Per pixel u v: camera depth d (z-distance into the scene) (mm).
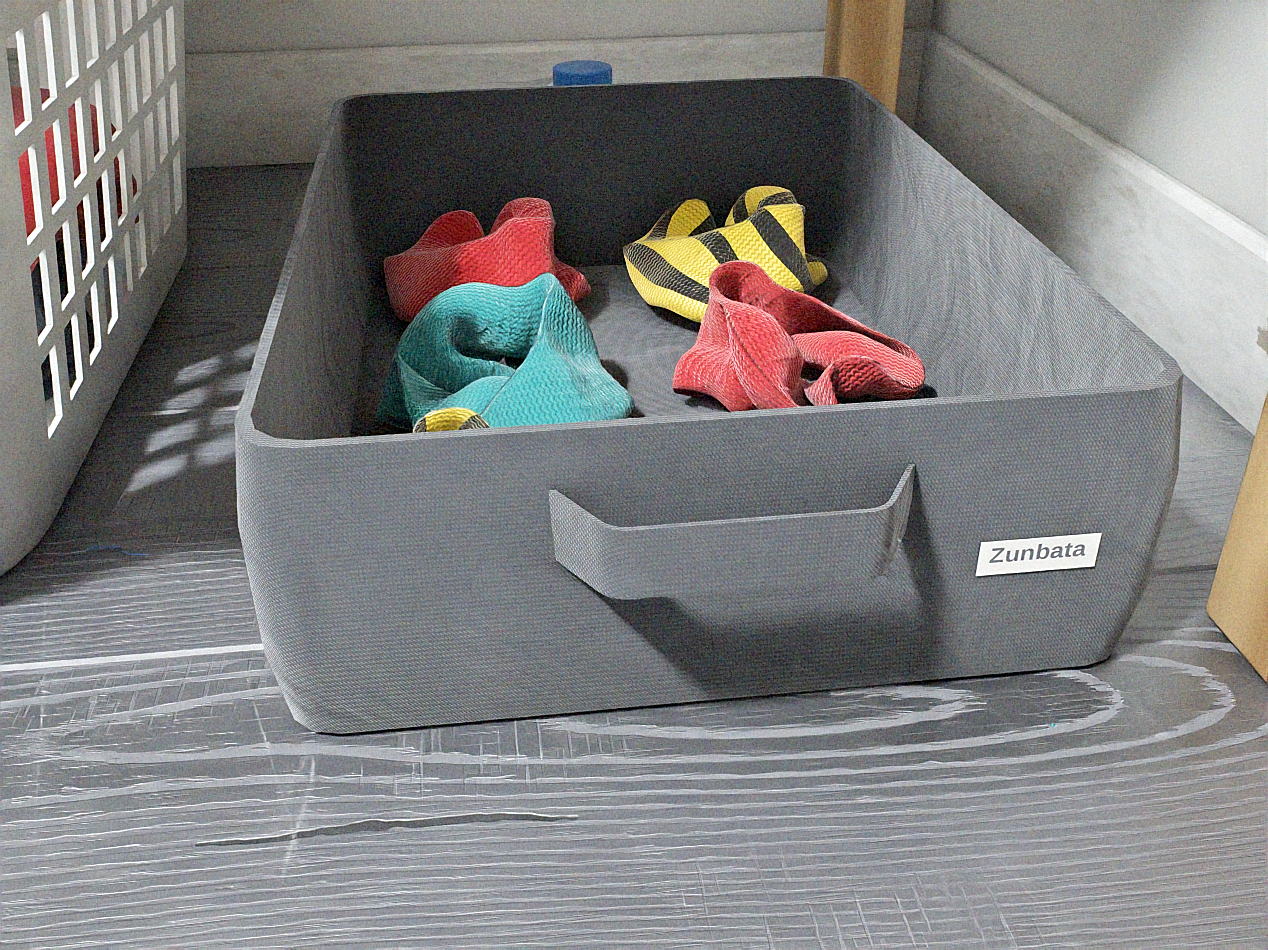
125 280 741
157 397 620
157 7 657
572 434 361
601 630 394
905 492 372
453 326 571
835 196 752
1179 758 398
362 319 678
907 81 979
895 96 890
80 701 426
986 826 374
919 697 424
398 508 364
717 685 416
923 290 623
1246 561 432
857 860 364
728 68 956
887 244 674
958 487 384
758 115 726
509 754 402
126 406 612
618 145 727
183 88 740
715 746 405
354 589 375
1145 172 659
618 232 751
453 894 354
